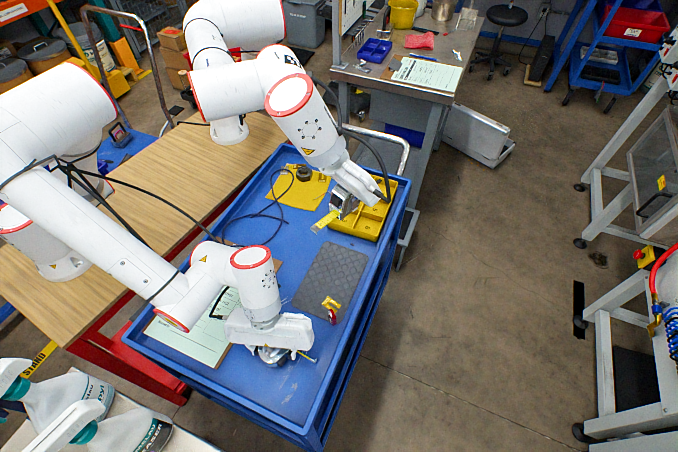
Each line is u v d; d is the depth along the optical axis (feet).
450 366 5.243
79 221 1.845
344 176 1.962
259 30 2.702
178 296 2.073
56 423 1.459
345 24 4.617
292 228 3.441
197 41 2.091
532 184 7.622
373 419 4.808
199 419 4.816
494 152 7.415
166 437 2.116
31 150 1.777
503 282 6.124
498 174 7.822
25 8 7.745
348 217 3.507
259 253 2.183
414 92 4.724
